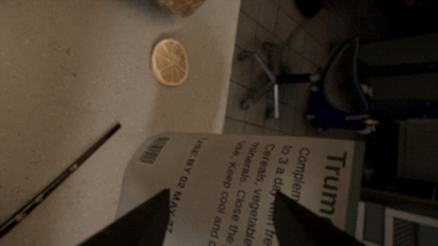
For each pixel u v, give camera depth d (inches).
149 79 11.30
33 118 8.48
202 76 13.44
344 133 118.09
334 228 2.71
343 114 84.35
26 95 8.35
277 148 8.08
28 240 8.53
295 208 3.06
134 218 2.73
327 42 103.09
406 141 129.13
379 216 78.49
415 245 93.25
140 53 10.99
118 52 10.34
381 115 148.08
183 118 12.63
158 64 11.49
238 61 66.18
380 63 96.59
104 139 9.92
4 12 8.02
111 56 10.15
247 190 7.94
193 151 9.38
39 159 8.62
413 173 125.61
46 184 8.77
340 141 7.39
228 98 63.86
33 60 8.46
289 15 82.78
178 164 9.44
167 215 3.40
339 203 6.96
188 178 8.97
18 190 8.29
